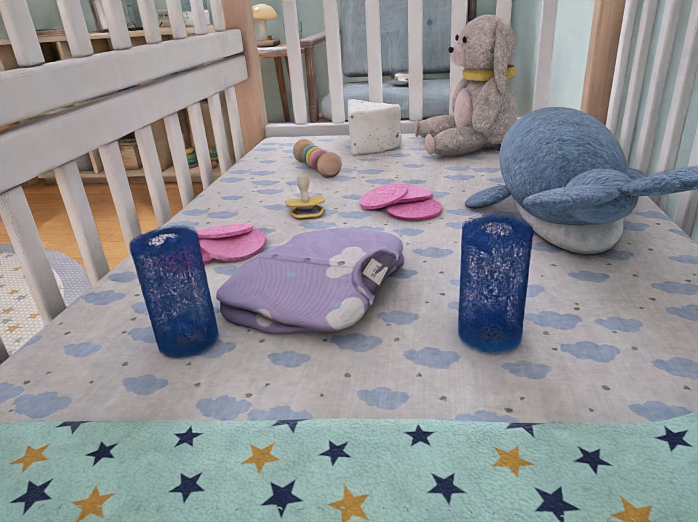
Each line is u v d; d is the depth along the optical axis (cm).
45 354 38.0
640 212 54.4
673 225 51.5
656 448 24.2
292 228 56.3
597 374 32.5
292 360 35.6
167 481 24.4
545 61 86.9
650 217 53.1
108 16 55.3
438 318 39.1
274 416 30.9
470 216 56.2
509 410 30.2
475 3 194.8
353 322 36.8
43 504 23.7
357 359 35.3
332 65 92.3
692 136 63.3
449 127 81.9
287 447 25.7
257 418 30.8
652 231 50.2
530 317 38.5
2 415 32.4
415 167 73.2
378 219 57.1
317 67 243.1
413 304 41.1
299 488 23.6
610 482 22.8
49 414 32.2
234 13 89.2
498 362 34.1
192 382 34.2
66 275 162.3
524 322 38.0
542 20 84.3
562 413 29.7
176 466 25.1
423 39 196.4
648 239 48.7
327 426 26.8
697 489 22.0
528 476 23.4
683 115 58.2
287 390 32.9
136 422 27.9
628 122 73.2
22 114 42.5
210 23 235.8
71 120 48.2
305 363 35.2
